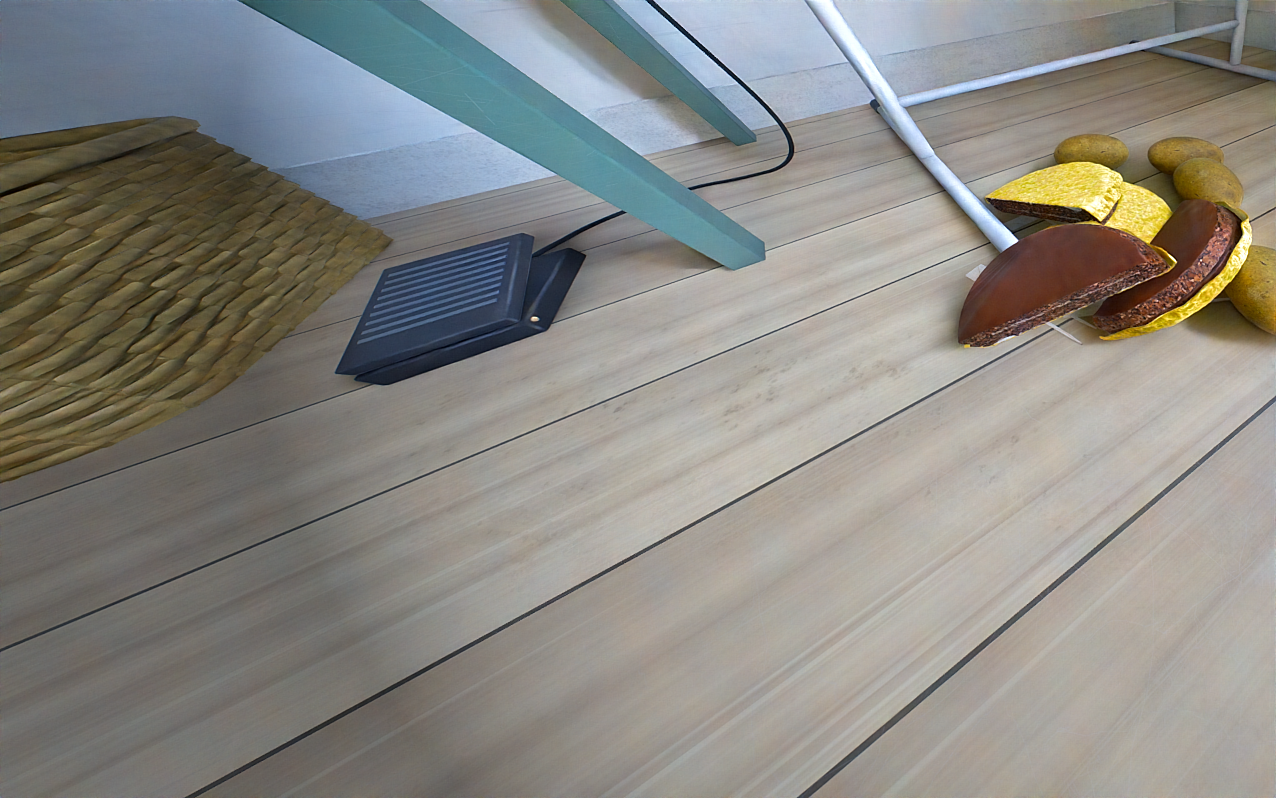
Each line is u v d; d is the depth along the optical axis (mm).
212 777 160
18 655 194
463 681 177
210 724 171
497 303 332
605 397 289
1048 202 364
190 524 237
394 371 304
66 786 160
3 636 200
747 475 240
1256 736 152
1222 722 155
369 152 505
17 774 164
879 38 745
